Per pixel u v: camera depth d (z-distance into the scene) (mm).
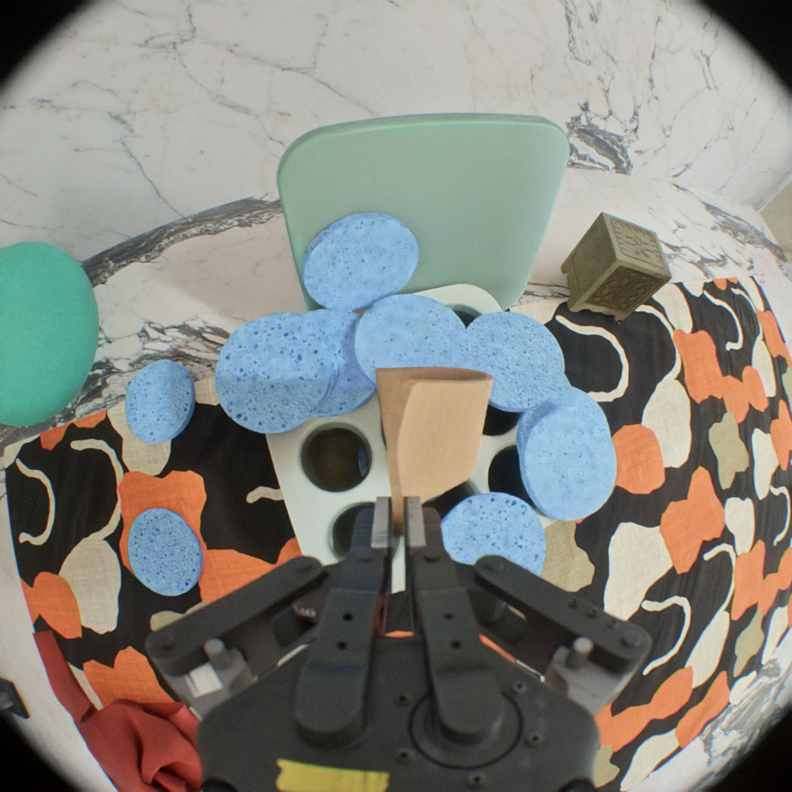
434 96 313
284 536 288
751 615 279
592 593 290
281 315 253
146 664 233
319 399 229
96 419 297
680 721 234
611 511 314
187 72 200
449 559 105
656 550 305
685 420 351
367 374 244
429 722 52
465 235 254
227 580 271
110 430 296
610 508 315
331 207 199
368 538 125
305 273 226
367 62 255
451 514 232
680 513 318
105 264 350
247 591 88
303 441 252
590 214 431
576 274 354
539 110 346
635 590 291
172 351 326
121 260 353
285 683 61
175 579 258
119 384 311
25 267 175
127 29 123
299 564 100
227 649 73
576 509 230
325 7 182
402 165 188
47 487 269
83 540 261
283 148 336
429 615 77
